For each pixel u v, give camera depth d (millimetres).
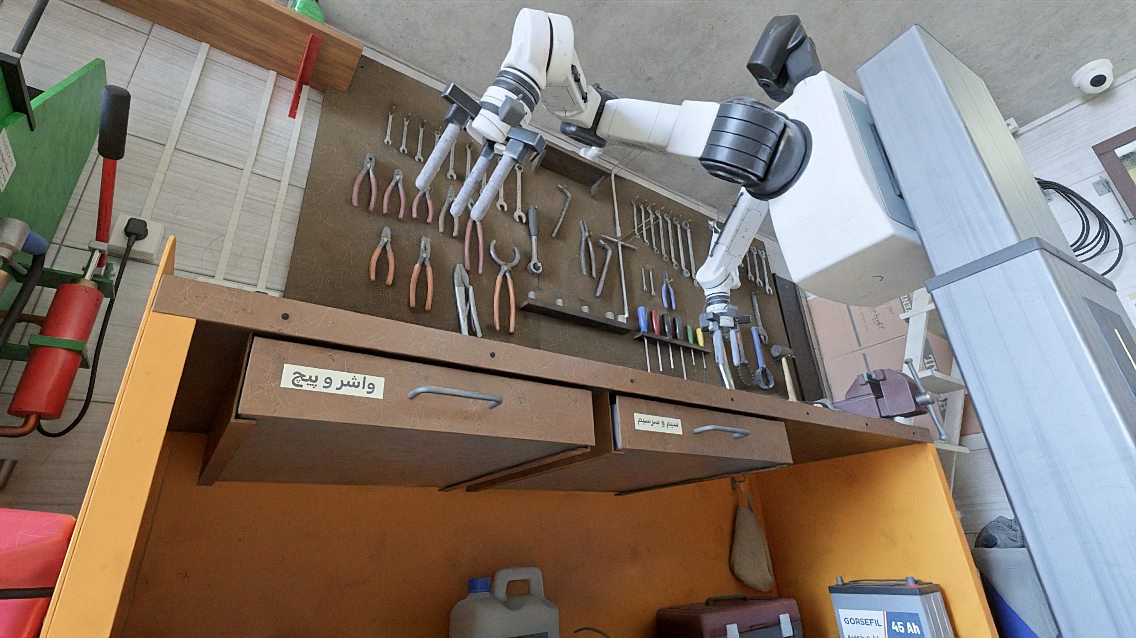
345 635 1015
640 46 1690
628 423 847
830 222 785
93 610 418
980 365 604
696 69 1782
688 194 2410
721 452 955
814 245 811
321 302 1202
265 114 1323
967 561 1347
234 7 1221
